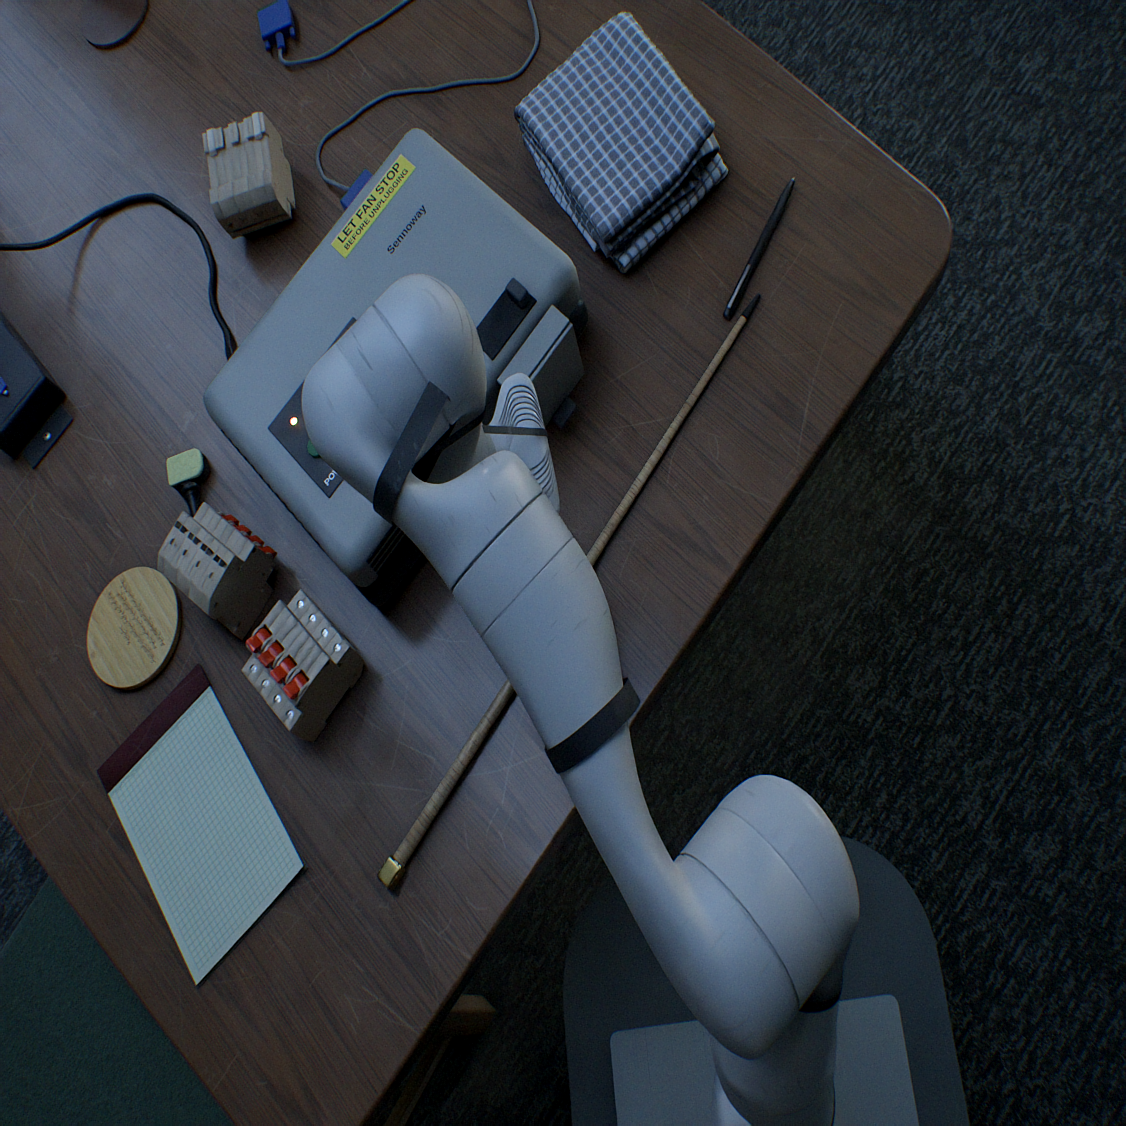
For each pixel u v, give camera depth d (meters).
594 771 0.511
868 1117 1.109
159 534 0.997
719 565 0.874
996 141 1.770
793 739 1.544
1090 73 1.772
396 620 0.920
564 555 0.523
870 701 1.538
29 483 1.047
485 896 0.832
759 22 1.945
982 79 1.812
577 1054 1.196
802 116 0.989
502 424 0.697
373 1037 0.817
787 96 0.999
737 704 1.577
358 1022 0.823
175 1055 1.103
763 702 1.569
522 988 1.518
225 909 0.868
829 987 0.603
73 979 1.151
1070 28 1.806
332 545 0.838
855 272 0.929
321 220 1.071
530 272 0.874
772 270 0.947
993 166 1.757
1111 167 1.713
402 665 0.906
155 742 0.927
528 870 0.831
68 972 1.154
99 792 0.929
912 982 1.148
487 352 0.859
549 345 0.855
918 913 1.167
